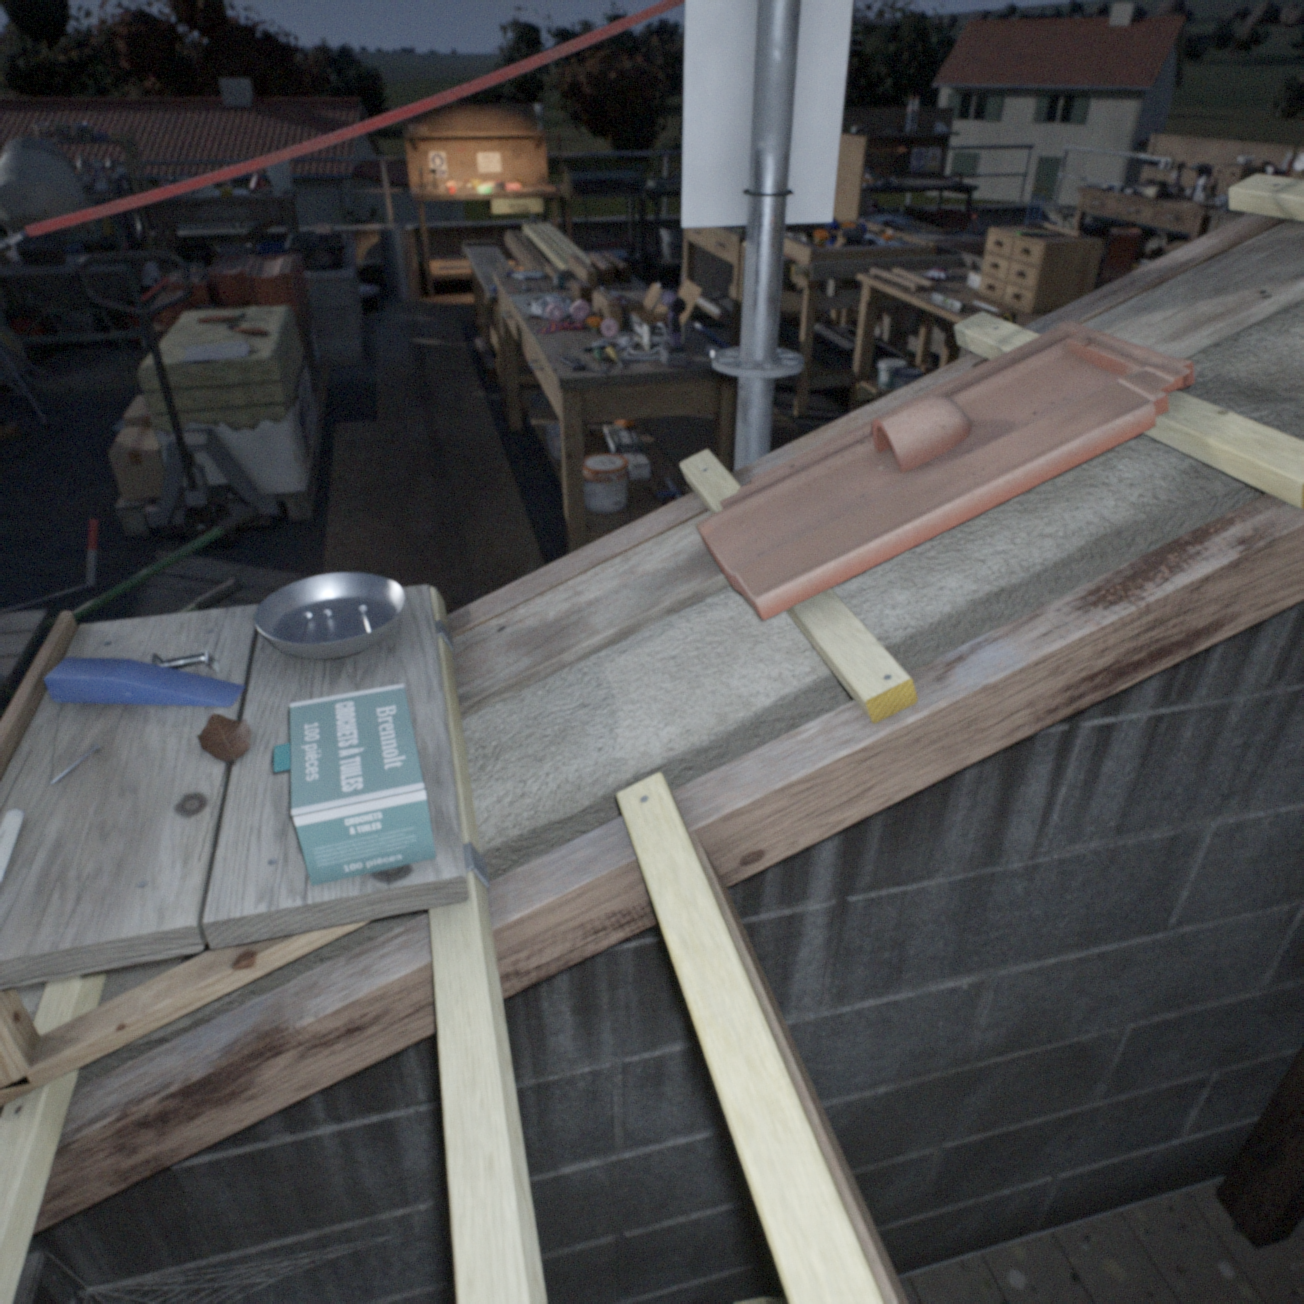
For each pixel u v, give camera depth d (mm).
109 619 3555
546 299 4143
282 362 4172
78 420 5523
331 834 667
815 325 6179
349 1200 1114
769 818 738
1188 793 1124
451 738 887
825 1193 469
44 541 4130
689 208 1148
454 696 968
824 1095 1264
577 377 3332
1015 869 1115
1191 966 1339
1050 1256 1664
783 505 946
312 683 907
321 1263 1167
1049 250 4058
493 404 5803
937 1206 1531
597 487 3802
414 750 708
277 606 979
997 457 840
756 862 761
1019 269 4217
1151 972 1319
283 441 4129
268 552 4044
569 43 1173
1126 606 726
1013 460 830
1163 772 1091
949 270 5079
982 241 5747
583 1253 1316
